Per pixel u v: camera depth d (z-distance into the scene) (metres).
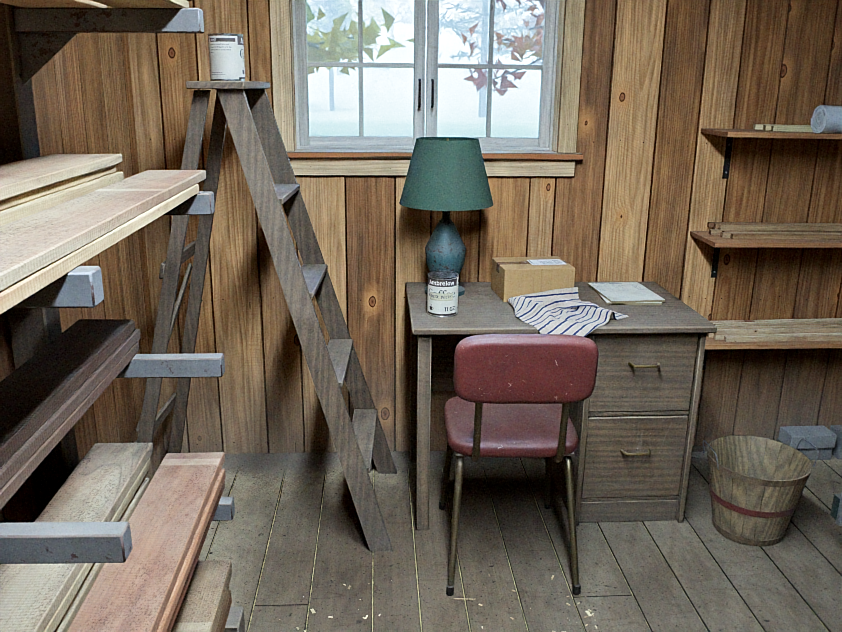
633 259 3.066
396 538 2.626
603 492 2.694
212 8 2.715
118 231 1.205
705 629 2.189
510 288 2.729
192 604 1.932
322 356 2.404
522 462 3.171
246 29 2.741
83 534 1.126
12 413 1.341
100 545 1.130
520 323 2.499
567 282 2.753
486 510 2.808
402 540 2.614
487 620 2.224
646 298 2.751
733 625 2.204
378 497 2.887
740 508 2.553
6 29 1.602
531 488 2.972
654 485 2.698
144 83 2.773
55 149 2.104
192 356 1.872
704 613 2.256
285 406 3.161
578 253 3.046
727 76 2.883
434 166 2.611
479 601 2.307
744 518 2.561
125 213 1.250
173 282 2.382
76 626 1.357
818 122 2.734
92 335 1.763
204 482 1.864
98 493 1.753
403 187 2.754
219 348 3.074
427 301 2.587
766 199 3.027
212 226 2.935
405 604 2.289
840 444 3.186
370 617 2.231
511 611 2.264
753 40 2.850
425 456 2.595
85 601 1.424
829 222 3.068
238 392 3.132
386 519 2.740
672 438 2.649
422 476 2.616
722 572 2.450
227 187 2.896
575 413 2.683
